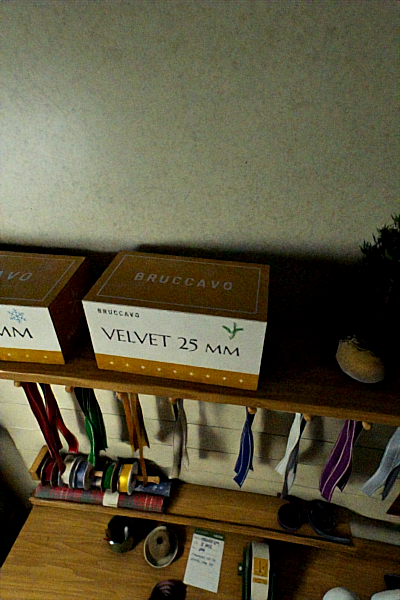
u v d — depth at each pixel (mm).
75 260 622
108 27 457
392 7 415
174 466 841
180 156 535
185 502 1030
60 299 550
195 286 529
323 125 488
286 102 477
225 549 1181
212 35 447
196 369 541
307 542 957
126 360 555
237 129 503
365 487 866
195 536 1207
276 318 692
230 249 616
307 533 977
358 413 523
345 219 559
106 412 916
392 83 453
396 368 593
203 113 497
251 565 1070
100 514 1258
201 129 509
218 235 603
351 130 487
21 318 531
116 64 478
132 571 1134
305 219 567
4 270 591
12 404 945
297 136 499
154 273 556
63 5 452
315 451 897
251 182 544
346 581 1129
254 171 534
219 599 1085
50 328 538
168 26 448
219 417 868
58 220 627
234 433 899
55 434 894
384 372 547
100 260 665
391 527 1100
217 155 527
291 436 805
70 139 542
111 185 576
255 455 943
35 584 1113
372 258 491
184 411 822
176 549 1162
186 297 506
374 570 1155
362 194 534
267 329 665
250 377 532
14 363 586
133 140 531
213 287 527
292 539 960
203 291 519
